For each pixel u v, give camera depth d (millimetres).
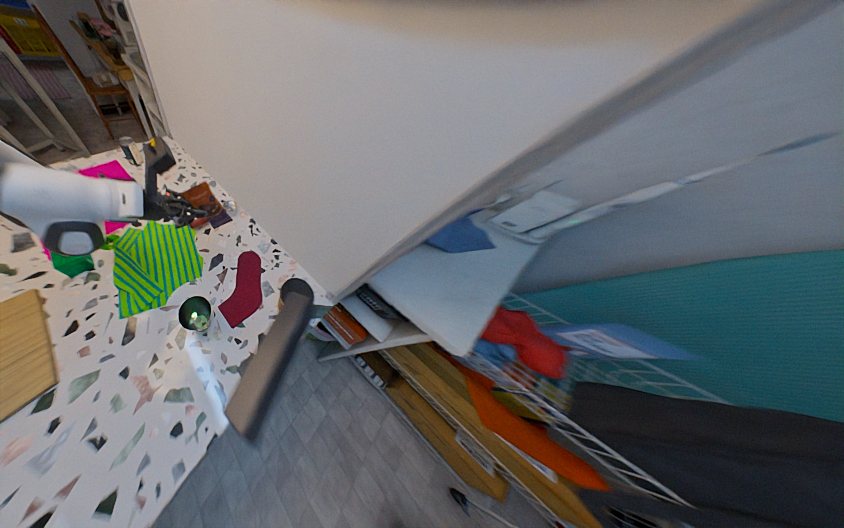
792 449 468
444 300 555
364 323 747
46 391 500
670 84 196
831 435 462
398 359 906
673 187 543
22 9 2997
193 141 947
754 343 600
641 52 207
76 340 558
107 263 688
